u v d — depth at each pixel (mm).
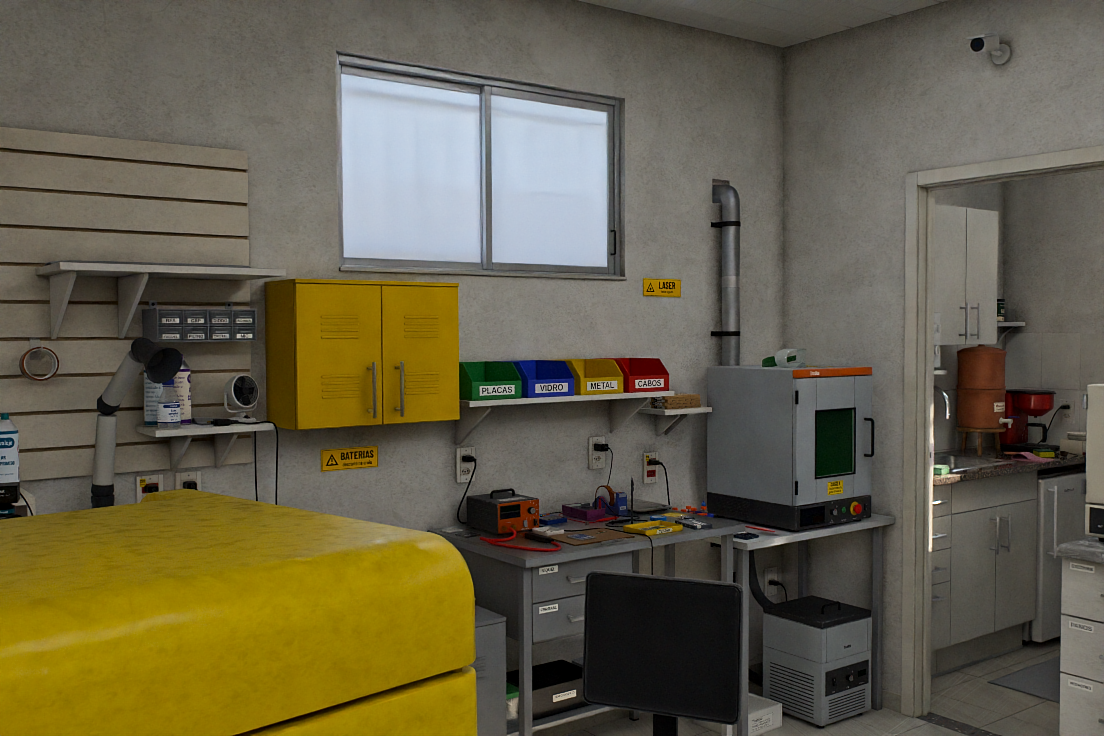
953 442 5411
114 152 2937
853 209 4295
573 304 3931
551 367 3742
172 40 3040
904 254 4106
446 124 3676
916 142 4049
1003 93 3757
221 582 937
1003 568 4790
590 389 3683
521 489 3815
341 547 1059
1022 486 4865
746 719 3751
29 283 2819
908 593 4121
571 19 3886
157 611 880
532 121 3856
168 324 3026
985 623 4716
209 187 3097
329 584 993
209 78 3106
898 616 4174
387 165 3546
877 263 4208
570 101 3944
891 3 3951
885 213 4171
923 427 4100
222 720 899
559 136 3930
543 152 3889
